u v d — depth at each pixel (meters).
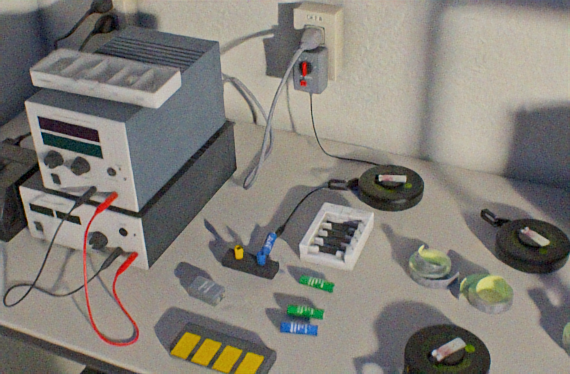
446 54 1.312
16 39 1.592
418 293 1.159
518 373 1.035
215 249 1.253
